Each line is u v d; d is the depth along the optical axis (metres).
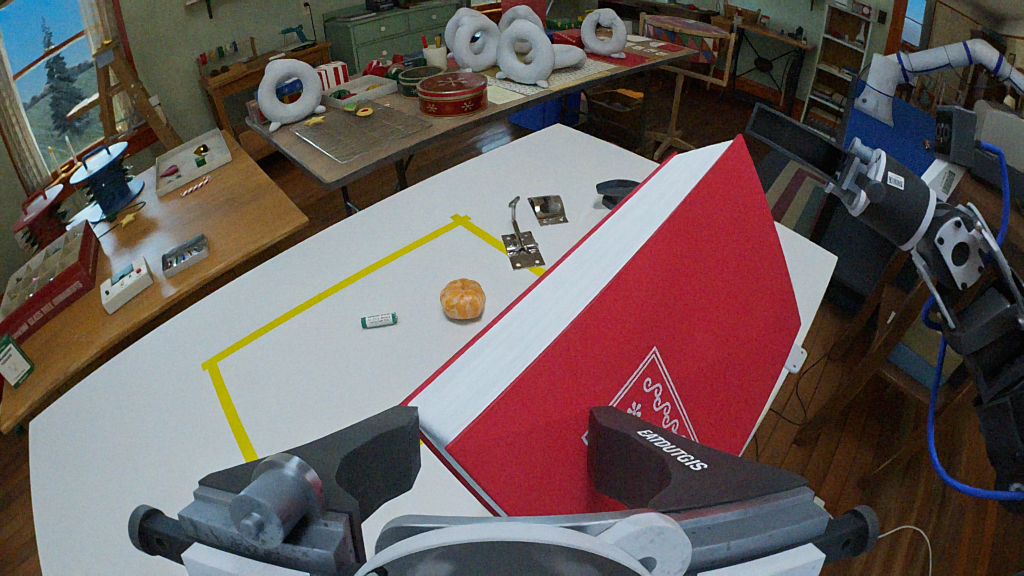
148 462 0.397
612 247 0.195
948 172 0.181
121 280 0.633
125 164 1.962
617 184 0.726
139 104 1.537
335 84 1.307
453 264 0.657
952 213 0.188
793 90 2.976
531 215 0.745
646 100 1.857
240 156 1.055
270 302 0.608
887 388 1.151
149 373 0.501
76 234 0.710
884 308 0.948
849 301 1.524
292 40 2.420
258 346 0.544
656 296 0.176
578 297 0.170
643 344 0.171
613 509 0.162
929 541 0.717
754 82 3.216
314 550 0.067
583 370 0.154
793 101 2.923
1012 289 0.138
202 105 2.199
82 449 0.389
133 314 0.609
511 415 0.137
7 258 1.430
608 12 1.392
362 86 1.338
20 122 1.233
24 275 0.601
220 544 0.067
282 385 0.498
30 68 1.141
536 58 1.168
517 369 0.149
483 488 0.131
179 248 0.732
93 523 0.314
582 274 0.188
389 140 0.986
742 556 0.067
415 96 1.193
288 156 0.991
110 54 1.281
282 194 0.870
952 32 3.954
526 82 1.242
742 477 0.088
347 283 0.633
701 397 0.195
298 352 0.538
